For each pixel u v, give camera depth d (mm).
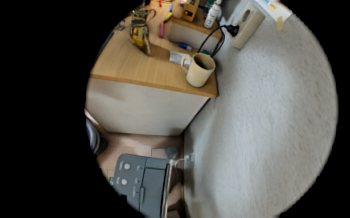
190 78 380
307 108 165
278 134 208
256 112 268
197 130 658
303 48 175
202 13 512
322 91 145
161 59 400
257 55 285
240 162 294
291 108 191
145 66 357
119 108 477
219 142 409
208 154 481
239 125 319
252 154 261
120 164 376
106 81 318
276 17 229
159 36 447
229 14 461
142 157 423
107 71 291
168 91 404
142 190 365
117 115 538
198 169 566
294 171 168
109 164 684
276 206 178
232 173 317
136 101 442
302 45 177
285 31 210
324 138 135
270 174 208
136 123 655
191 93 411
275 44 234
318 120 148
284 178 181
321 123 143
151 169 418
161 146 912
